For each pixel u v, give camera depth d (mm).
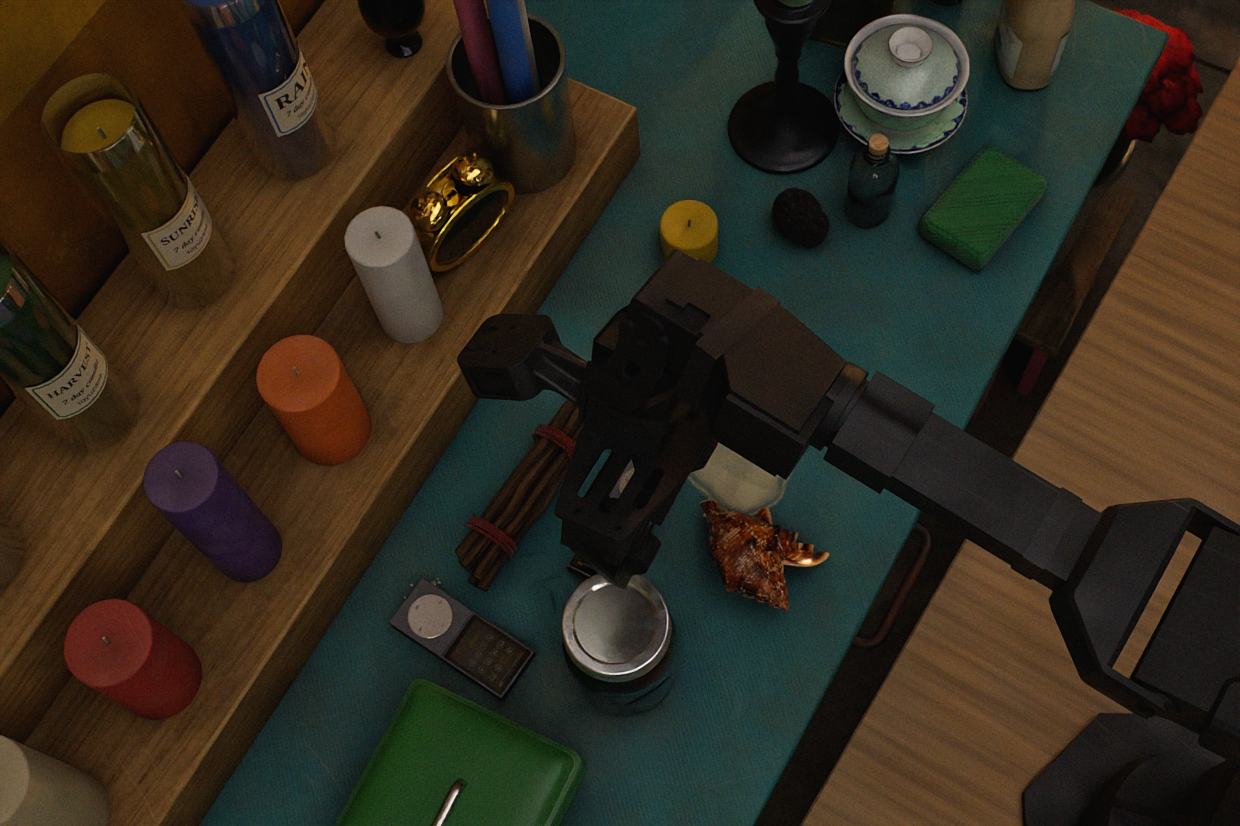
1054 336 1857
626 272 1222
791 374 713
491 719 1018
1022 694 1104
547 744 1010
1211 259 1236
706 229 1193
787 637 1094
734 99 1283
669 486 804
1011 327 1182
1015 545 702
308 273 1090
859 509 1130
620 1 1331
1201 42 2206
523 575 1126
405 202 1179
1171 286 1228
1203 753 999
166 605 1060
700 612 1106
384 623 1118
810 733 1841
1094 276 1886
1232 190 1260
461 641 1098
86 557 994
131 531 1030
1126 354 1207
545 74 1153
